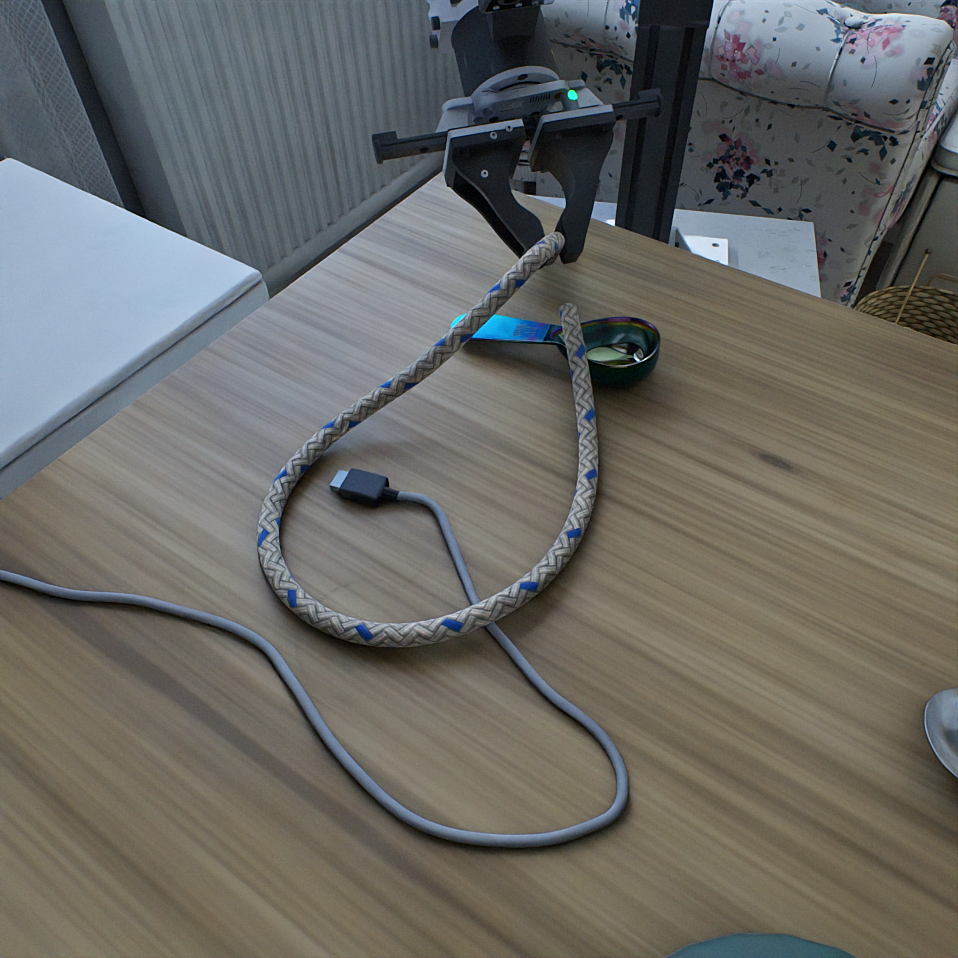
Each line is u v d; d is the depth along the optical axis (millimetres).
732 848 300
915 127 1097
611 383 446
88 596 367
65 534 395
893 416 441
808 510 400
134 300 552
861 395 451
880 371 464
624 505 403
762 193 1282
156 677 346
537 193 1539
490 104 446
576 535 380
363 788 315
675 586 373
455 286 518
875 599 367
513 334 466
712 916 285
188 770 320
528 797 312
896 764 319
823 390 454
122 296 555
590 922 284
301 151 1441
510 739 327
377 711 335
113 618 364
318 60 1377
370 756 323
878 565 379
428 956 278
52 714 336
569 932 282
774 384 458
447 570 379
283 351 479
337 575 378
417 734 329
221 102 1249
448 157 455
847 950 278
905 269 1503
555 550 373
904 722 330
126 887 293
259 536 381
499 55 443
